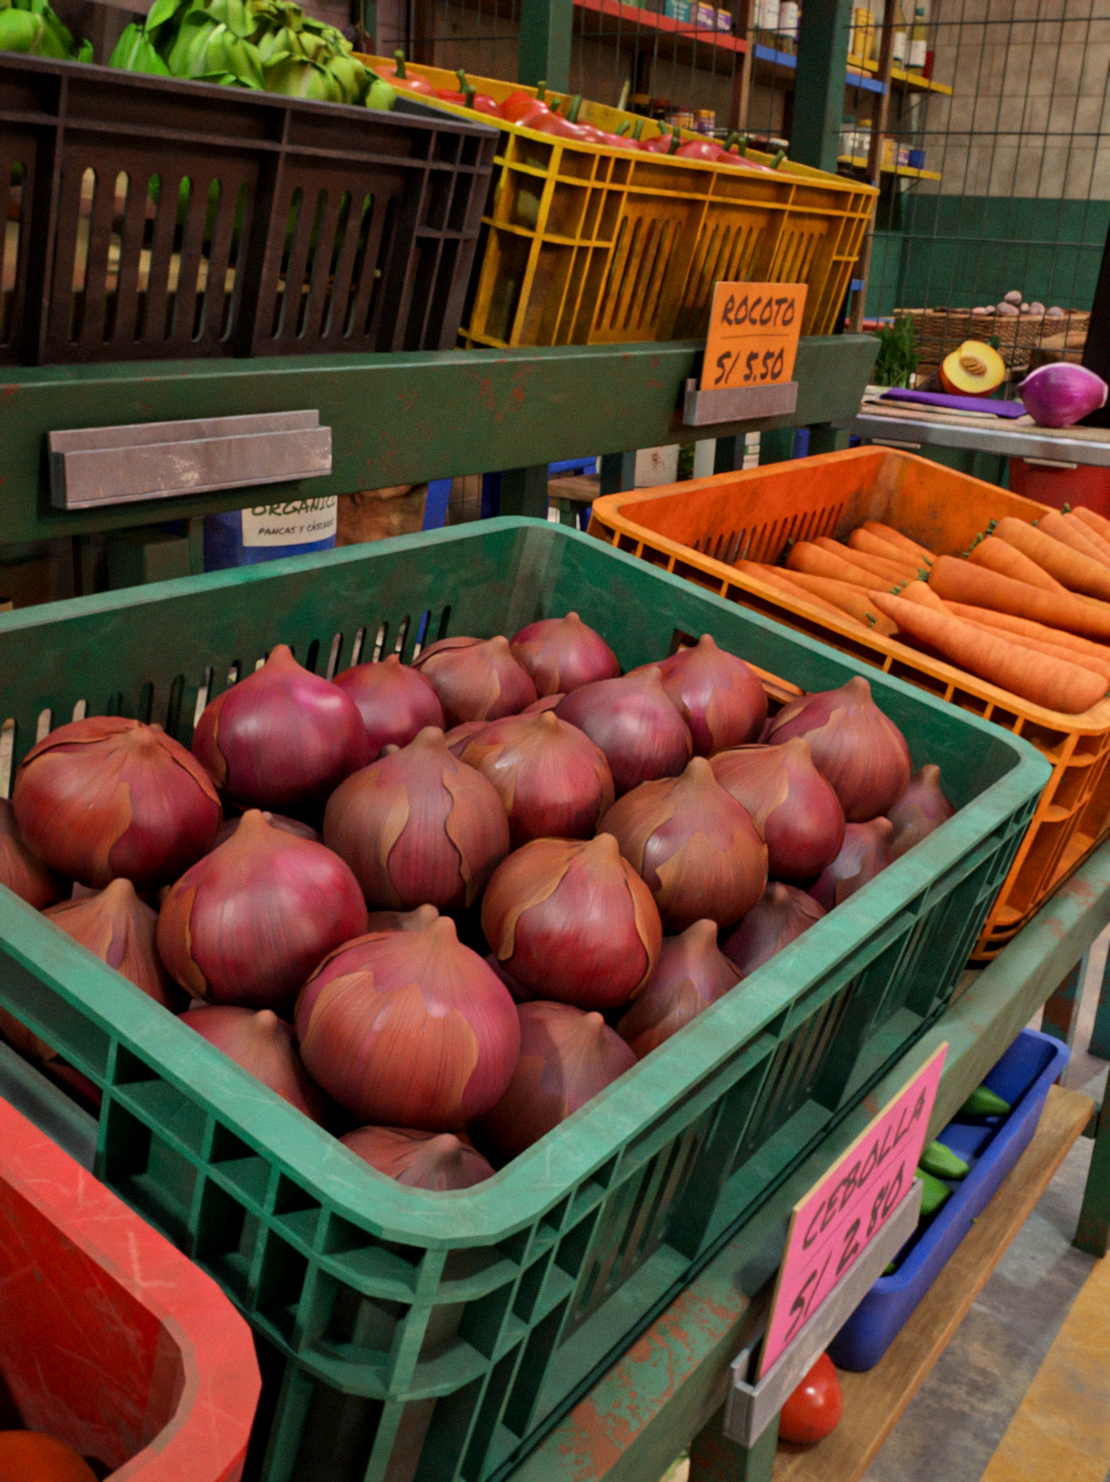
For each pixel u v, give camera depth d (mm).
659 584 865
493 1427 444
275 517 3068
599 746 672
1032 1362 1284
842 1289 600
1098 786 995
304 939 481
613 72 4450
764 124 5273
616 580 881
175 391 694
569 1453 468
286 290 782
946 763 789
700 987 551
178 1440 302
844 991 631
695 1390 530
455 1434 426
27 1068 467
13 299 652
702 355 1095
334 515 3226
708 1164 548
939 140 6392
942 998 774
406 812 544
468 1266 390
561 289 965
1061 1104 1373
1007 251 6340
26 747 640
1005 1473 1164
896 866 609
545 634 838
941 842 640
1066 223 6178
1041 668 880
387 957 456
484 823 556
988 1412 1225
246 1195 393
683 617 861
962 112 6310
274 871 487
